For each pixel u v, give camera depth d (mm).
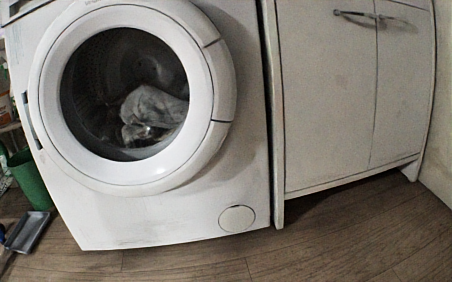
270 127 604
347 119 589
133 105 645
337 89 552
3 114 712
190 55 445
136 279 573
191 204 626
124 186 519
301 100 549
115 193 526
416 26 511
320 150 611
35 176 795
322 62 520
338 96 560
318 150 610
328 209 747
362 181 841
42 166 518
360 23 493
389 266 487
